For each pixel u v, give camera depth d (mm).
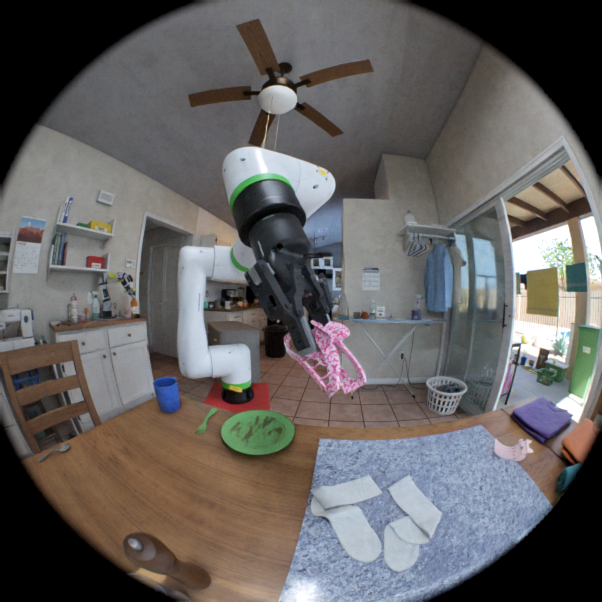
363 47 498
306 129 1618
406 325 2201
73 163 526
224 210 3057
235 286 4125
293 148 1925
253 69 720
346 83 967
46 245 543
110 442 236
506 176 701
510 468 137
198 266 575
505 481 115
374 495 226
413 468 275
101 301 1251
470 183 1214
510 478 112
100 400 872
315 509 207
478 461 216
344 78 903
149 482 188
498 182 821
